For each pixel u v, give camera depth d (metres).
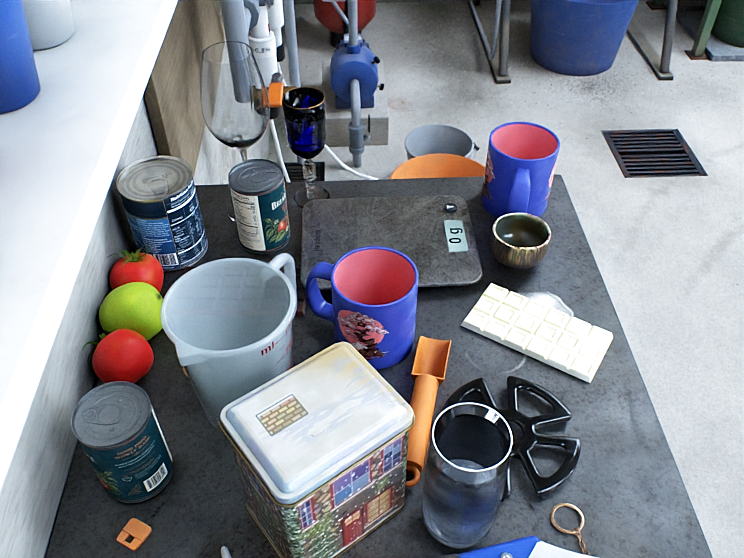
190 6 1.201
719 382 1.791
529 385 0.723
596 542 0.618
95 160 0.368
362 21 2.959
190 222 0.837
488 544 0.617
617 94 2.816
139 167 0.836
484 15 3.300
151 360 0.726
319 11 2.957
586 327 0.787
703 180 2.407
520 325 0.789
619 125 2.655
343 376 0.558
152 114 0.988
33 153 0.373
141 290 0.750
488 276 0.858
